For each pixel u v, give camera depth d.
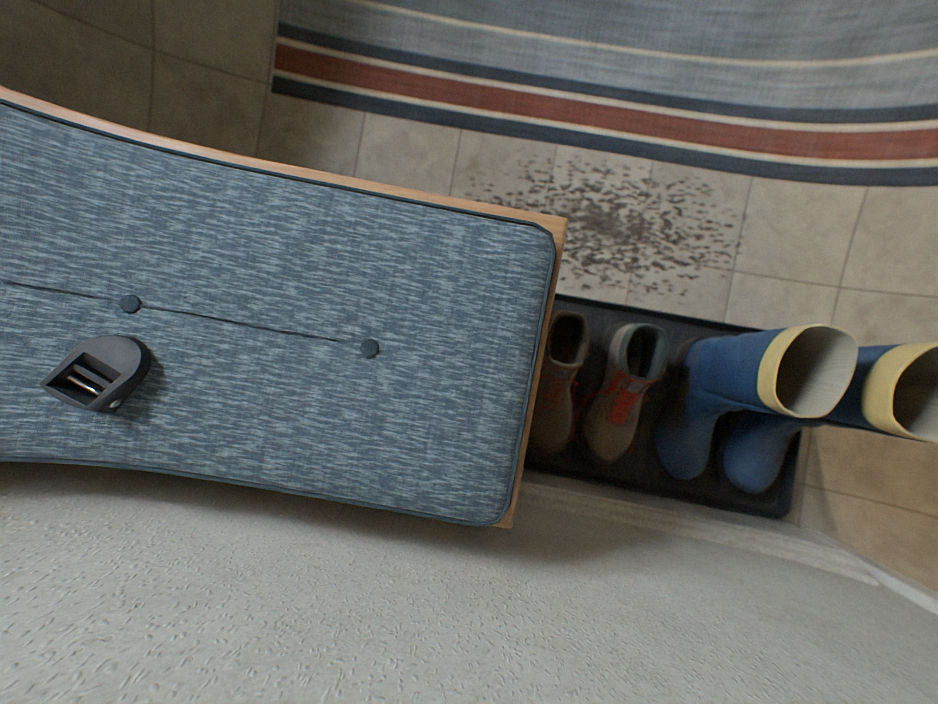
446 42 1.002
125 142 0.507
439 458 0.491
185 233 0.498
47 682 0.332
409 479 0.492
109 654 0.346
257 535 0.521
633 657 0.428
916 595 0.796
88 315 0.498
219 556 0.467
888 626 0.670
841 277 0.995
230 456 0.494
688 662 0.443
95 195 0.498
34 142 0.500
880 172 0.996
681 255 0.996
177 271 0.498
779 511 0.965
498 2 1.004
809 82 0.999
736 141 0.997
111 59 1.005
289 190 0.501
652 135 0.997
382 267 0.496
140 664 0.337
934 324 0.993
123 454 0.495
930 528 0.985
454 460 0.491
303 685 0.327
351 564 0.492
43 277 0.499
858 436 0.988
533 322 0.500
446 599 0.457
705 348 0.879
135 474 0.646
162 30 1.006
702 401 0.857
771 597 0.637
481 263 0.498
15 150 0.499
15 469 0.638
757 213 0.998
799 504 0.985
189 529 0.513
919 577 0.983
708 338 0.902
